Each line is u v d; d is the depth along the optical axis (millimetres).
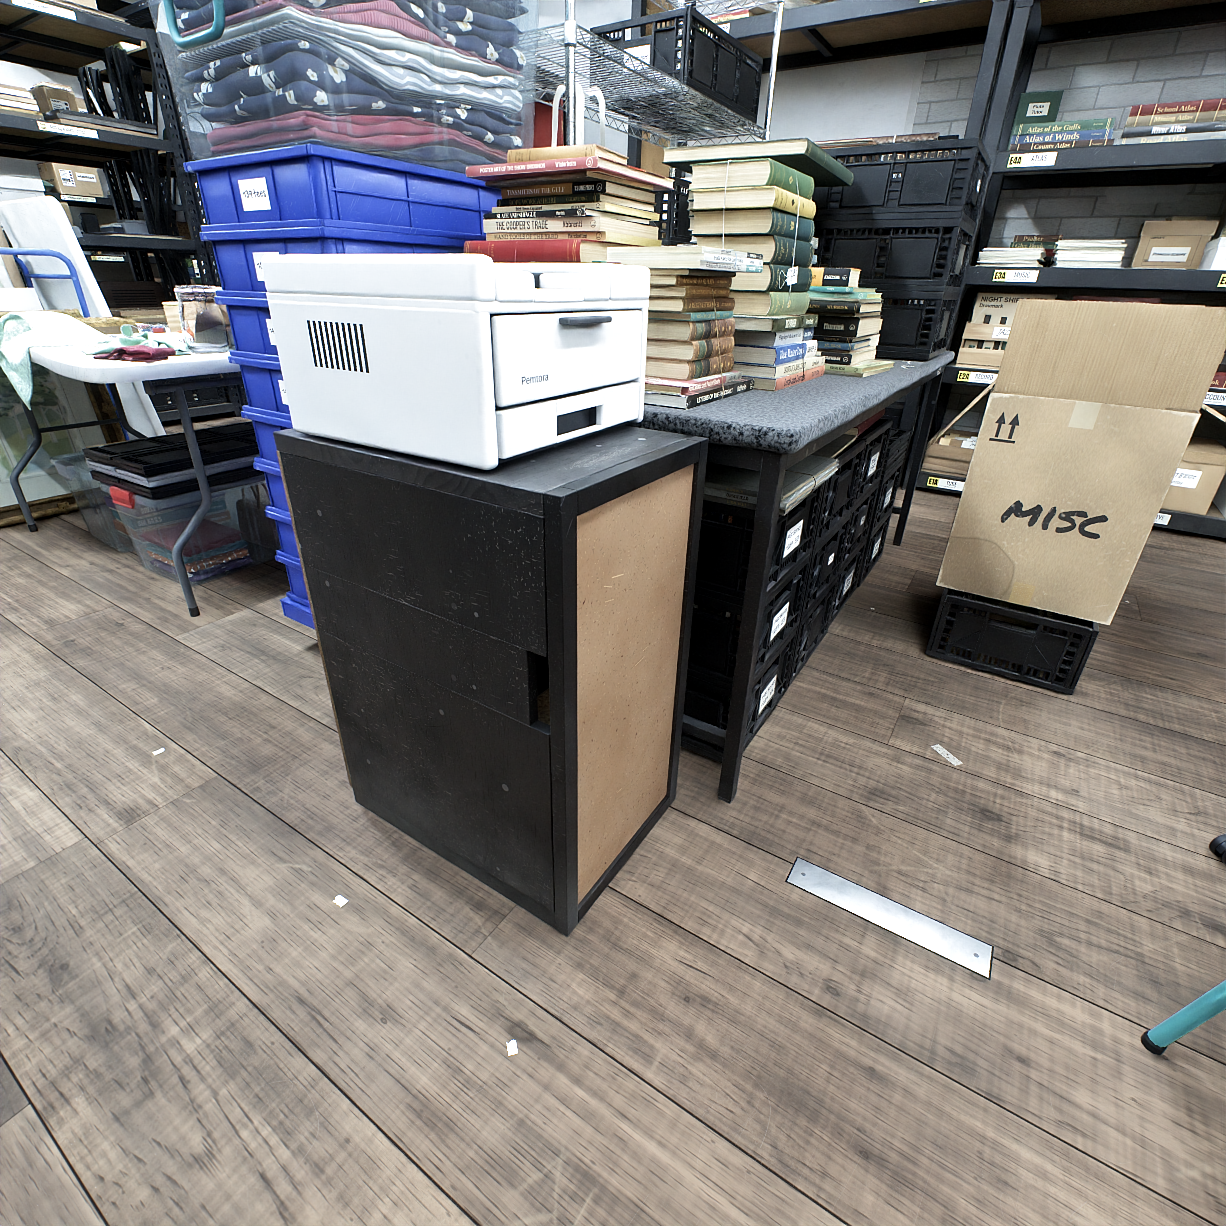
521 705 841
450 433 736
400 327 714
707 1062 848
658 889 1092
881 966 975
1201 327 1295
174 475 1931
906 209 1745
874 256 1835
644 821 1182
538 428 782
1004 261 2809
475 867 1087
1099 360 1400
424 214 1269
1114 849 1191
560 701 795
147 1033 862
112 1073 817
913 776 1362
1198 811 1284
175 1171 728
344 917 1029
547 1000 918
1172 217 2728
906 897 1088
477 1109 793
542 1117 787
